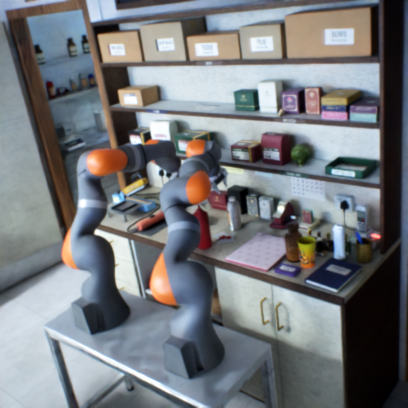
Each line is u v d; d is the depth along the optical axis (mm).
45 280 4451
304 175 2476
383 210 2277
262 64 2391
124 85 3331
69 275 4473
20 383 3267
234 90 2820
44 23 4964
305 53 2238
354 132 2445
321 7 2315
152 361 2180
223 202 3046
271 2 2286
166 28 2713
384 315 2503
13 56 4058
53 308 4022
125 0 3103
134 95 3112
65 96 5033
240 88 2788
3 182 4195
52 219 4574
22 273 4467
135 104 3139
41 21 4938
